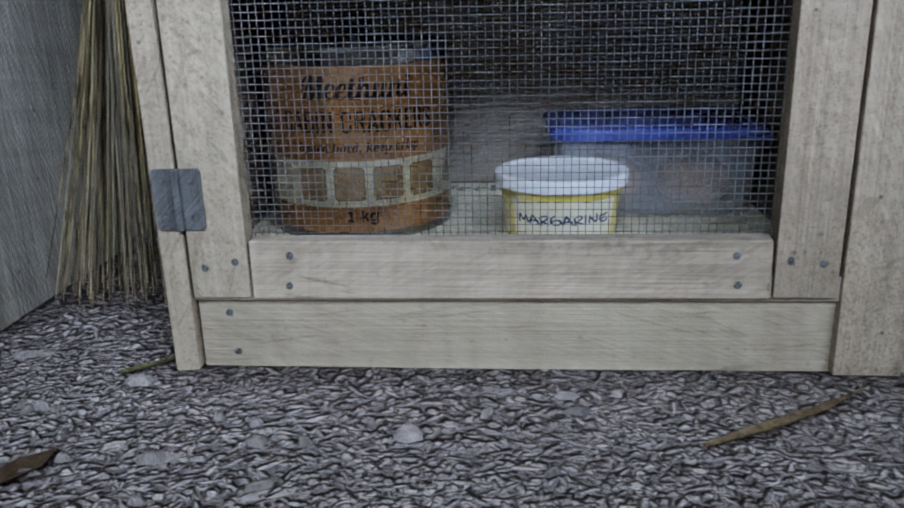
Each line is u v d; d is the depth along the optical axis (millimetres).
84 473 592
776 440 610
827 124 638
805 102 635
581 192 730
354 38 834
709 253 677
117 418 669
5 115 853
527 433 629
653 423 638
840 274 682
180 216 696
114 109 860
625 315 710
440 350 734
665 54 981
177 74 665
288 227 841
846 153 644
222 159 684
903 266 669
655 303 705
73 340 824
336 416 662
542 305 713
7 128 857
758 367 716
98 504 556
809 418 639
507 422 646
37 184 910
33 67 903
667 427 632
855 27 615
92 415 675
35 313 898
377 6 989
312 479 577
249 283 718
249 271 715
